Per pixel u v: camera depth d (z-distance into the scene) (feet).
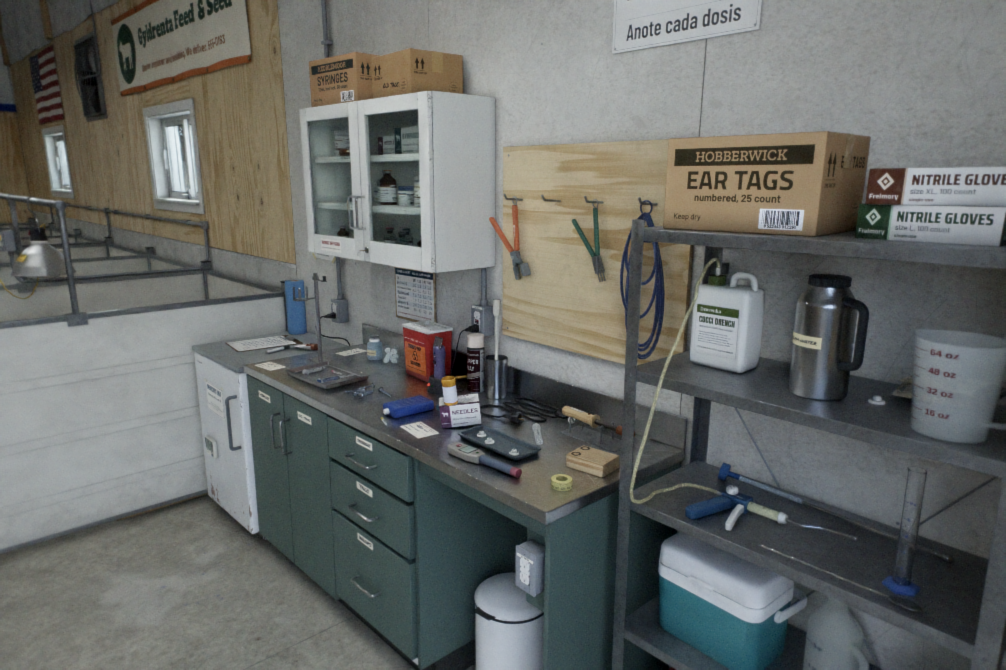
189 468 11.932
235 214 14.113
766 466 6.019
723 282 5.472
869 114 5.139
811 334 4.678
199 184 15.205
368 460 7.536
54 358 10.304
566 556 5.815
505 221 8.108
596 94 6.938
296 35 11.171
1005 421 4.362
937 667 5.396
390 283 10.262
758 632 5.322
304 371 9.224
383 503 7.433
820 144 4.355
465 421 7.304
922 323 5.089
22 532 10.432
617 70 6.710
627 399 5.555
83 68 19.580
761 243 4.538
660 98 6.406
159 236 18.030
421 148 7.592
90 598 9.364
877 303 5.291
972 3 4.604
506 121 7.938
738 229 4.806
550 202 7.532
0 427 10.013
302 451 8.772
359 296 10.986
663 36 6.269
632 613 6.200
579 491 5.855
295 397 8.651
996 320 4.760
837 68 5.253
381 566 7.679
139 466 11.375
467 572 7.732
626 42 6.567
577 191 7.225
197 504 11.986
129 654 8.276
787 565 4.768
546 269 7.731
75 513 10.863
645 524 6.577
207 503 12.021
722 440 6.469
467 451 6.471
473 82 8.250
